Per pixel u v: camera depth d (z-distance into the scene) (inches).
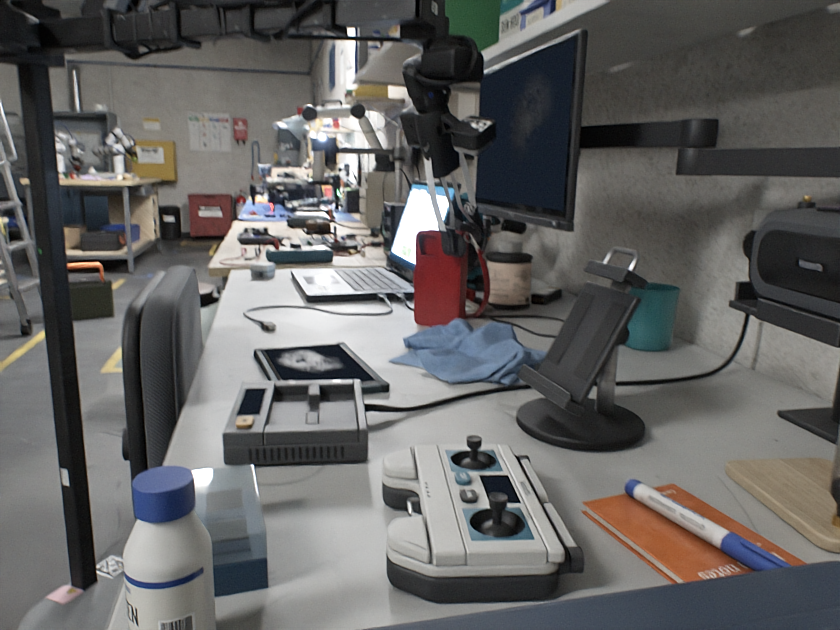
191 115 355.90
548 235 60.40
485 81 42.12
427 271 42.07
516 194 37.37
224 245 83.85
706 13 30.36
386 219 74.72
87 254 237.30
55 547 69.42
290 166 313.27
